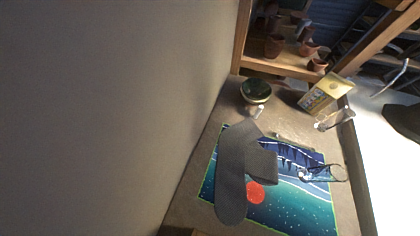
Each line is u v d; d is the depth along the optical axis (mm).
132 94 98
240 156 320
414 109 353
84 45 59
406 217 242
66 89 57
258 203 268
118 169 104
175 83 157
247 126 383
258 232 239
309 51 576
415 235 223
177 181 287
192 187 290
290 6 1071
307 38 683
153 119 134
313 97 378
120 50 77
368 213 260
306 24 738
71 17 51
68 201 71
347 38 1779
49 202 61
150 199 179
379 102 448
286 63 583
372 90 490
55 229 67
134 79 95
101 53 67
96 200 90
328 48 1813
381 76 1849
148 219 190
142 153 132
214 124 395
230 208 260
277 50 553
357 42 1386
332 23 1708
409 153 326
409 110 364
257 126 389
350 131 396
